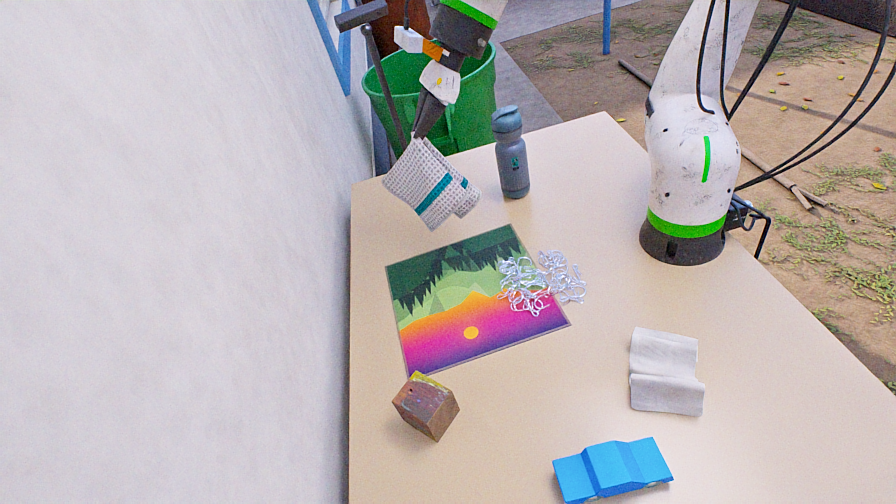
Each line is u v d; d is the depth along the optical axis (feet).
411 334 2.865
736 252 2.760
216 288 1.826
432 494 2.143
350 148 5.703
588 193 3.483
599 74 10.657
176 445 1.373
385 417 2.492
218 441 1.573
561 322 2.673
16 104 1.155
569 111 9.725
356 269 3.456
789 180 6.585
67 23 1.414
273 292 2.338
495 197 3.716
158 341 1.420
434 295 3.064
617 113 9.225
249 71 2.894
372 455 2.351
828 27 9.806
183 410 1.445
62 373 1.076
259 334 2.070
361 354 2.849
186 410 1.458
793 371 2.175
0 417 0.918
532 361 2.537
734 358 2.287
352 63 8.359
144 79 1.737
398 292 3.164
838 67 8.617
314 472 2.229
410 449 2.328
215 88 2.332
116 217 1.390
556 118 9.610
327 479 2.353
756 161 7.074
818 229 5.993
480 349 2.665
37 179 1.155
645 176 3.475
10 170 1.089
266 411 1.943
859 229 5.845
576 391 2.350
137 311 1.368
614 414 2.221
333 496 2.368
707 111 2.404
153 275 1.482
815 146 7.170
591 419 2.228
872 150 6.820
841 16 9.871
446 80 2.459
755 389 2.155
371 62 12.573
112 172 1.427
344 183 4.776
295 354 2.392
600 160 3.755
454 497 2.111
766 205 6.479
